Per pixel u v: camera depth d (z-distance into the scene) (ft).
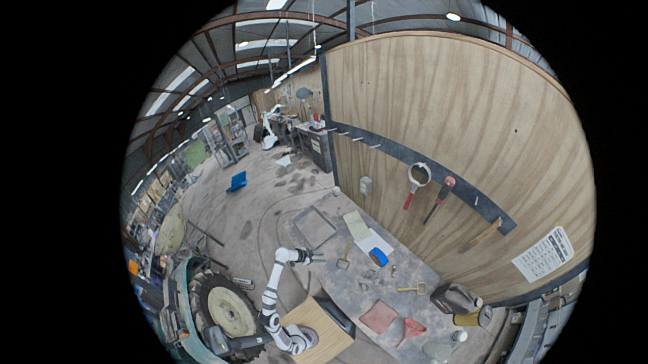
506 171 0.746
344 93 1.778
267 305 1.052
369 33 7.080
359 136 2.175
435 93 0.908
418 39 0.527
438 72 0.714
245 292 3.754
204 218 6.758
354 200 3.754
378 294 2.294
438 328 1.671
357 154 2.533
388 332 1.774
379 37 0.717
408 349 1.479
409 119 1.347
